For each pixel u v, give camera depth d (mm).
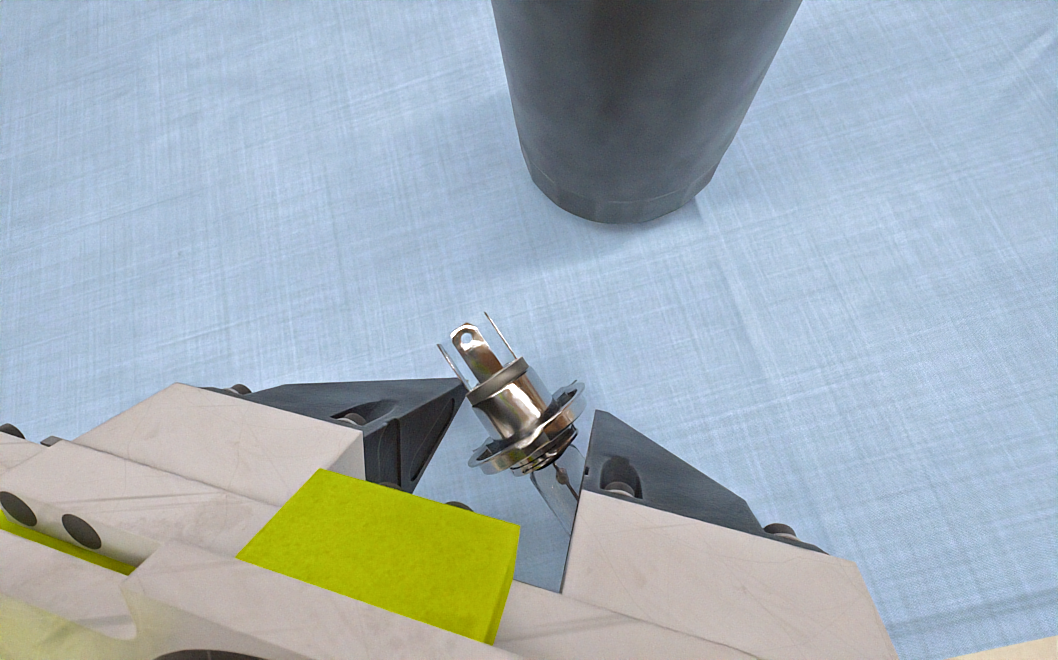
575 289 174
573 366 167
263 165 207
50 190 221
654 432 157
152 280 200
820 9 188
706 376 160
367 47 216
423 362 175
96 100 231
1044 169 161
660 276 170
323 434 85
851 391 152
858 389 152
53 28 248
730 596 63
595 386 164
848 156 172
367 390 118
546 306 173
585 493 78
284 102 214
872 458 147
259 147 210
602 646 55
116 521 64
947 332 153
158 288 199
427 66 208
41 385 195
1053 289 151
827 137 174
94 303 202
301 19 226
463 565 51
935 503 141
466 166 193
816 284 162
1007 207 160
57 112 233
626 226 177
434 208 190
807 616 62
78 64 239
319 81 215
